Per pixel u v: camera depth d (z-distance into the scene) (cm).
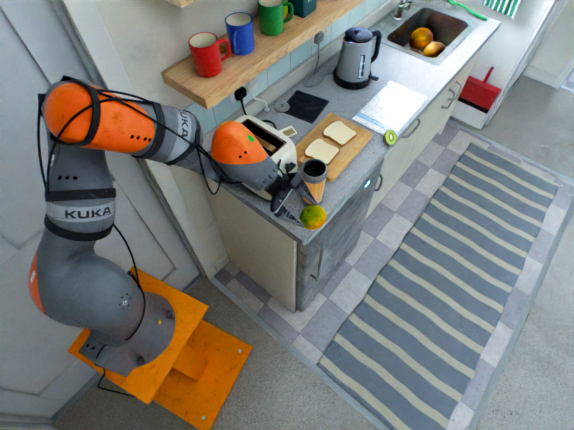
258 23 117.7
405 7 190.6
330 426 162.7
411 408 165.9
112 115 65.3
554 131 270.8
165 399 168.3
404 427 161.1
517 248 212.7
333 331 187.4
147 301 101.8
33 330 127.6
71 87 63.4
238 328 188.6
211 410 165.7
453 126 274.0
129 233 141.4
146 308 99.1
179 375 174.4
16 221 99.9
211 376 174.1
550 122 276.5
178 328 113.3
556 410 164.5
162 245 161.4
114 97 66.1
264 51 108.3
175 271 182.9
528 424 161.6
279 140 116.0
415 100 154.4
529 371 174.7
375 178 151.0
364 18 181.1
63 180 70.3
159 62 101.2
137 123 69.9
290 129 144.2
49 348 139.7
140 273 124.1
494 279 202.0
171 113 79.0
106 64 87.7
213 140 93.5
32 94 85.4
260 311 193.8
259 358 180.0
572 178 244.4
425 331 186.2
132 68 95.5
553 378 172.6
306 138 139.2
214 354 180.0
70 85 64.0
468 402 167.5
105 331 84.8
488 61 234.4
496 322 187.8
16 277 108.3
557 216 226.7
